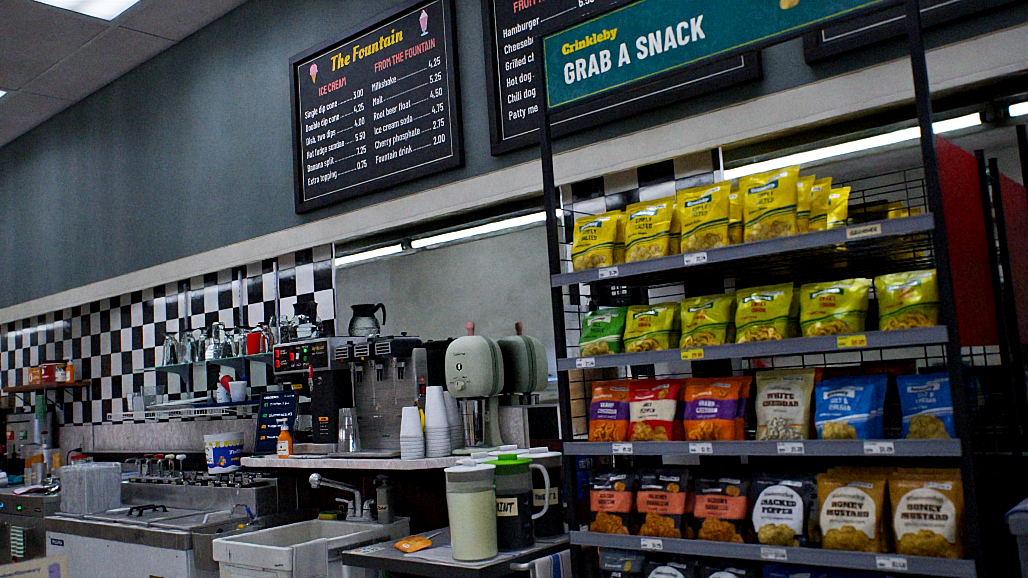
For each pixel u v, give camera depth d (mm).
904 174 2349
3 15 4114
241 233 4098
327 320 4092
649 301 2951
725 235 2211
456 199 3181
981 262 2139
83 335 5786
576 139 2834
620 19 2404
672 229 2394
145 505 4198
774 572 2118
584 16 2479
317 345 3694
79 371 5806
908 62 2169
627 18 2389
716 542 2135
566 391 2477
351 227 3569
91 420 5664
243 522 3749
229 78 4214
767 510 2095
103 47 4556
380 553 2719
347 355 3551
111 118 5023
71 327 5912
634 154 2686
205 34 4375
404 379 3480
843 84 2273
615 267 2360
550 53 2561
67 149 5402
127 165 4873
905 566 1852
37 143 5711
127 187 4864
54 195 5505
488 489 2538
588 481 2526
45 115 5538
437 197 3246
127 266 4830
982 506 2274
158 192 4632
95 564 4079
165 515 4039
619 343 2433
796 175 2105
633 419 2351
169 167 4564
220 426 4651
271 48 3990
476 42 3143
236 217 4131
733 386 2212
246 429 4490
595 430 2462
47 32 4331
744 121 2451
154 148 4677
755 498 2138
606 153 2755
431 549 2699
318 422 3693
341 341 3697
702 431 2197
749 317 2149
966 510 1790
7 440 5985
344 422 3520
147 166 4721
